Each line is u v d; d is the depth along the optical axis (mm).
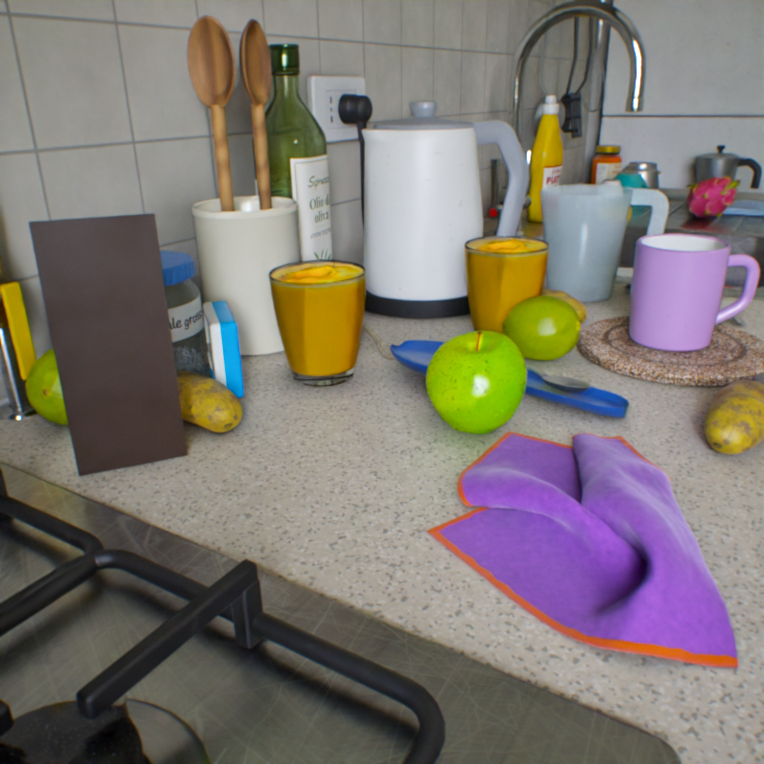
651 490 415
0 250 565
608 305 833
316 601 349
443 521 423
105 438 478
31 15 550
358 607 354
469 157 771
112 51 616
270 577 367
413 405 579
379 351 700
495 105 1315
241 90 756
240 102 758
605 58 1870
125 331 460
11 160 559
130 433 483
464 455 498
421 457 497
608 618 329
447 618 345
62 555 388
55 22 568
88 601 352
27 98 560
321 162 747
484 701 291
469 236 792
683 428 531
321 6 842
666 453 496
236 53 740
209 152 734
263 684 301
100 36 604
